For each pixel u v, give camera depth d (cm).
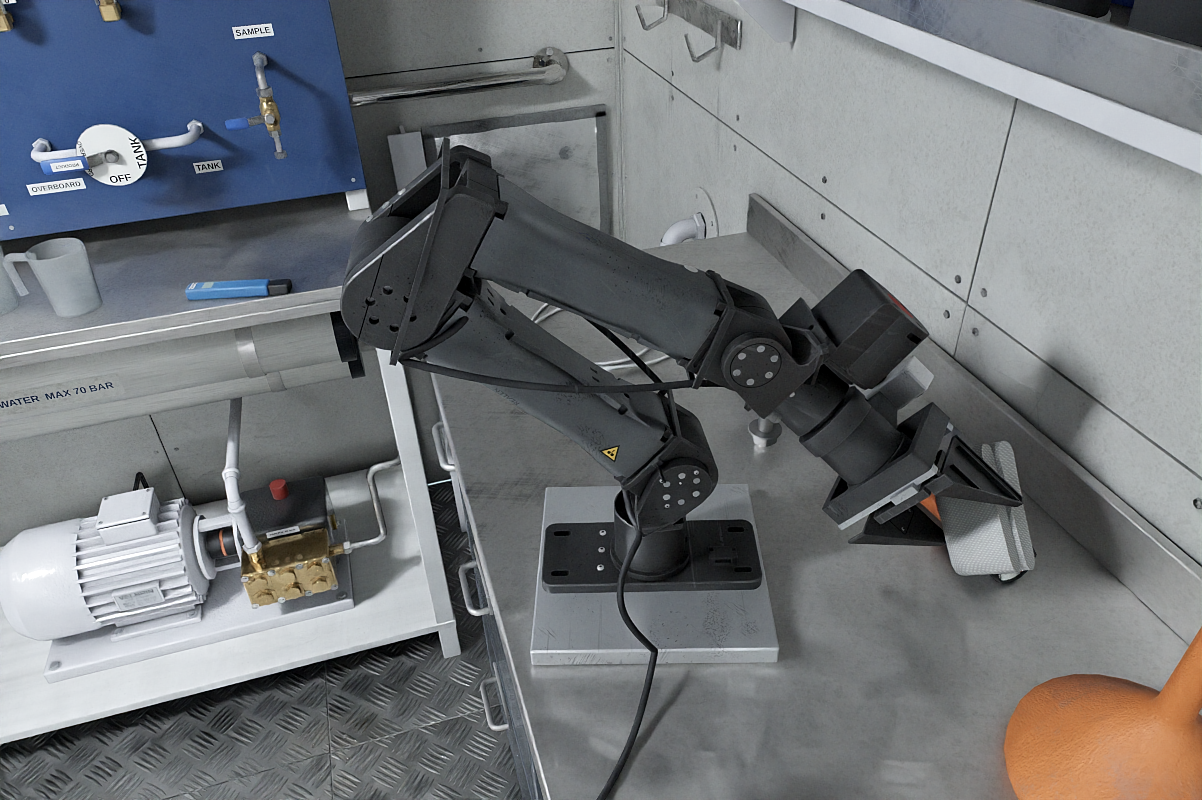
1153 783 54.2
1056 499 80.2
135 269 139.7
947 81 85.8
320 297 128.3
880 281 104.3
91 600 162.9
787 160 120.5
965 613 72.5
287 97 141.2
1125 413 72.8
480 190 52.8
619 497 73.8
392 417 145.3
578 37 175.9
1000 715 64.7
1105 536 75.3
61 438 190.8
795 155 118.1
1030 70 44.1
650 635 69.5
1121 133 39.5
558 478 88.3
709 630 69.7
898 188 97.1
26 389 134.8
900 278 100.2
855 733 63.9
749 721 65.0
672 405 67.8
